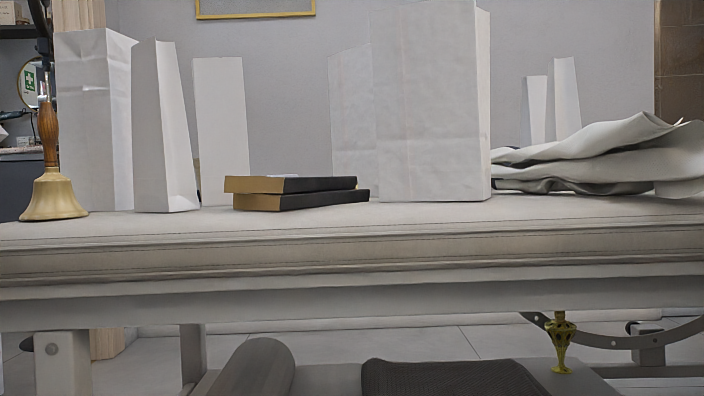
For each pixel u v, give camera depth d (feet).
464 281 2.134
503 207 2.209
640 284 2.268
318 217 2.163
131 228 2.137
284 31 7.347
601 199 2.313
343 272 2.130
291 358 4.020
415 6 2.420
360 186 3.264
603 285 2.269
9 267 2.102
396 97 2.488
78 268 2.101
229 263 2.096
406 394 3.441
